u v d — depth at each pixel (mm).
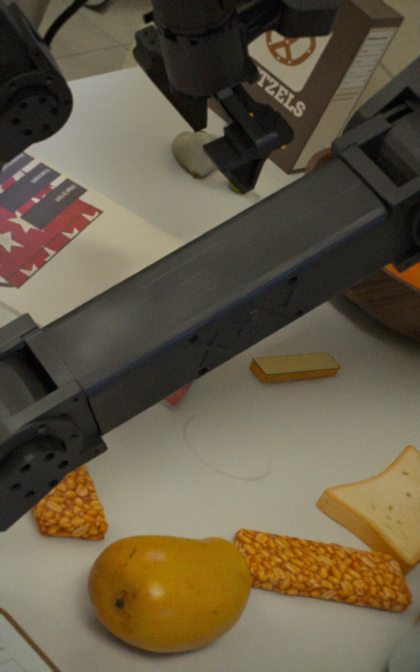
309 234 898
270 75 1559
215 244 903
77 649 967
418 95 928
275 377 1275
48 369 868
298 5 1224
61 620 980
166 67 1237
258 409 1242
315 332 1365
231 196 1487
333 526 1168
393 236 922
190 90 1233
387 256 927
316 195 912
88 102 1511
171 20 1181
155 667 983
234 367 1273
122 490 1100
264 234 902
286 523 1148
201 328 881
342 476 1221
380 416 1307
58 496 1043
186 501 1120
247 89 1577
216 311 881
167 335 876
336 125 1569
